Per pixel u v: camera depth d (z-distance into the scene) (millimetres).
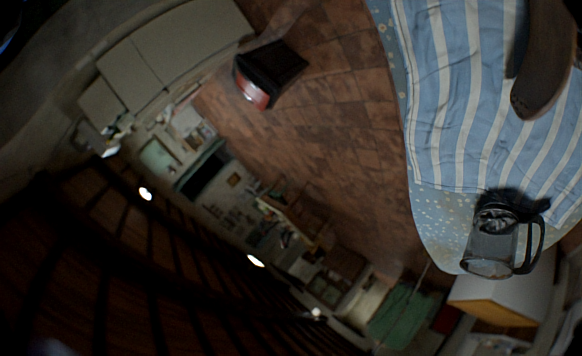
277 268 6583
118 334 494
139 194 2421
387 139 1308
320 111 1588
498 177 145
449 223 289
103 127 707
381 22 134
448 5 70
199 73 1085
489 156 143
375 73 946
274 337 2073
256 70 1000
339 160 2017
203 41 954
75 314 295
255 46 1359
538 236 100
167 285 1355
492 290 482
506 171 129
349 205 2792
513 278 423
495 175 148
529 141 81
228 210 5801
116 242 1062
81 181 1245
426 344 2468
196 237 3291
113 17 400
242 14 1048
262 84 1027
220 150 6562
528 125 75
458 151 181
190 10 794
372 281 6434
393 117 1113
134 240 1649
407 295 1378
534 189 94
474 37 75
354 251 5185
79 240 762
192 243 3393
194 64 976
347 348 3033
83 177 1329
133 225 1889
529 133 77
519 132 90
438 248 382
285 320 3016
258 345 1634
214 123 4221
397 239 2539
